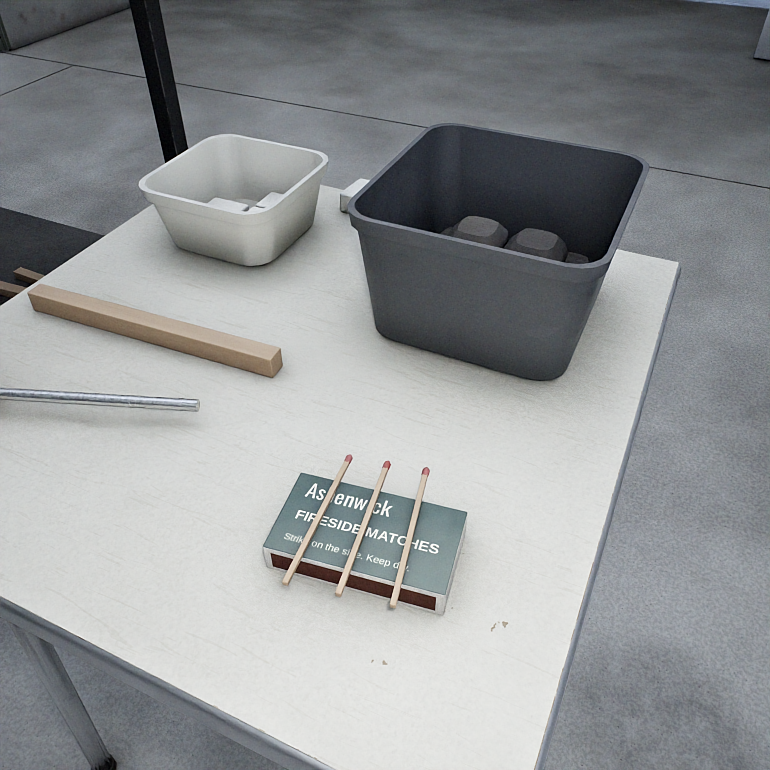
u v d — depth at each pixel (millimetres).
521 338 515
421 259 504
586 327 600
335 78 2882
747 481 1272
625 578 1123
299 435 506
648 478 1278
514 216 649
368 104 2664
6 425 515
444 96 2724
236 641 388
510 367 541
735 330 1607
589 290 476
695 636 1048
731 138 2414
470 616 399
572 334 507
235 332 597
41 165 2275
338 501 433
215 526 446
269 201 718
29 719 961
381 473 445
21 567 424
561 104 2657
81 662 1022
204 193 734
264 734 352
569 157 600
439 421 516
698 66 2976
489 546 434
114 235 719
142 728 952
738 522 1204
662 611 1079
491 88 2788
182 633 392
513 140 612
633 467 1298
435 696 365
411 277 521
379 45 3211
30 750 931
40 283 654
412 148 594
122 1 3657
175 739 941
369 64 3012
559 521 448
